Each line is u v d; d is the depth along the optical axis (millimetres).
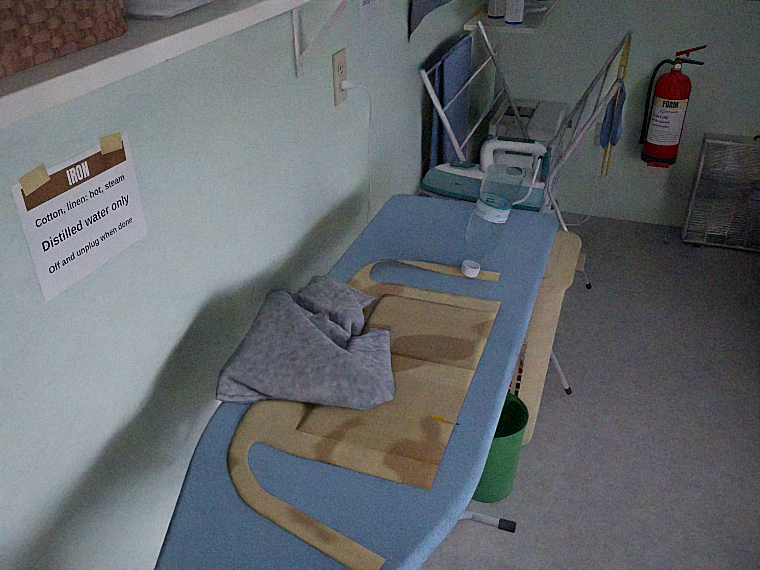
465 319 1125
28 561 874
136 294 990
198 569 741
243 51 1151
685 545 1805
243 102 1178
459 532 1851
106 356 951
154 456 1102
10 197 755
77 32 541
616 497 1943
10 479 823
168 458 1141
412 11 1909
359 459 871
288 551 758
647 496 1944
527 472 2027
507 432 1977
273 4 745
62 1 519
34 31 497
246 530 783
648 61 3016
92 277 898
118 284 949
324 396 930
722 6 2817
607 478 2003
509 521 1845
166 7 669
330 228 1643
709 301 2782
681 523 1864
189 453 1202
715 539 1819
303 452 883
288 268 1458
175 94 998
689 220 3129
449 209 1491
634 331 2616
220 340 1239
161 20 648
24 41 490
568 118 2520
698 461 2053
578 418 2218
